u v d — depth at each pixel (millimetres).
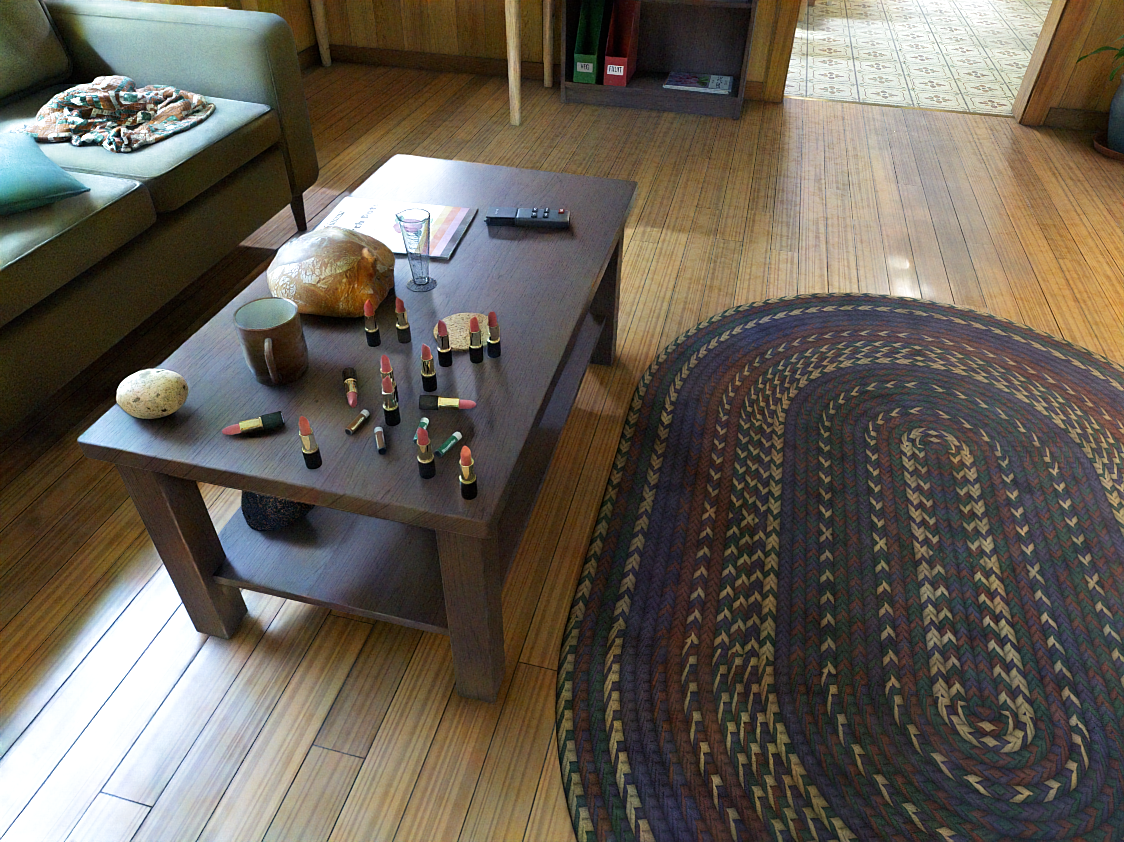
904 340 1936
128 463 972
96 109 1763
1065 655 1240
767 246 2328
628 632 1262
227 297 2057
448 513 883
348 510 922
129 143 1701
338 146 2898
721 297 2095
